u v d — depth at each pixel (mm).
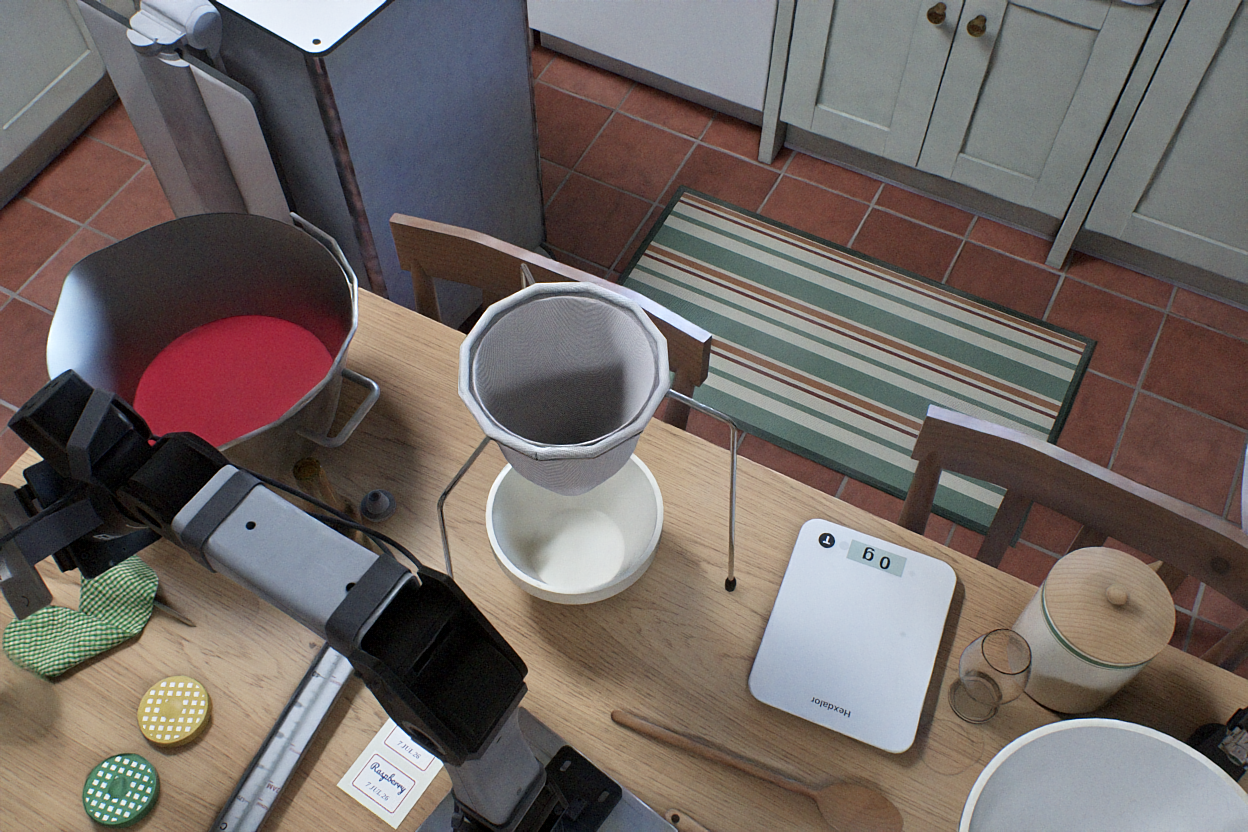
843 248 2558
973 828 1101
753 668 1261
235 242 1397
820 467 2282
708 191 2654
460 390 1024
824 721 1231
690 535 1362
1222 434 2315
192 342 1442
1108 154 2258
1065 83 2199
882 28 2294
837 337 2436
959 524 2213
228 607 1322
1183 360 2406
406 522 1374
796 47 2414
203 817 1205
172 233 1376
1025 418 2330
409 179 1963
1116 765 1147
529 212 2356
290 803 1211
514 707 871
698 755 1231
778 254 2551
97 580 1303
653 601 1320
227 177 1833
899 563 1323
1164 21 2011
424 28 1803
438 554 1352
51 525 935
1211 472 2272
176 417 1386
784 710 1239
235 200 1875
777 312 2470
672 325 1371
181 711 1246
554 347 1132
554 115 2780
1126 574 1167
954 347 2420
